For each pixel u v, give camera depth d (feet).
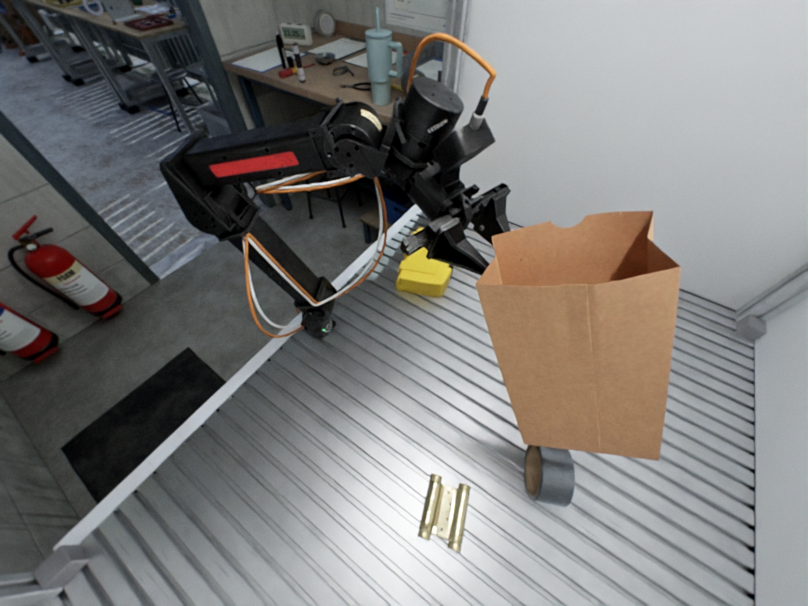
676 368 2.264
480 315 2.567
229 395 2.134
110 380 4.873
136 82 12.196
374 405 2.091
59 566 1.492
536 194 2.879
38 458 4.151
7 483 3.422
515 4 2.073
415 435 1.979
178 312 5.655
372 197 7.758
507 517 1.724
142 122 10.142
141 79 12.385
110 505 1.749
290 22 5.830
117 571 1.573
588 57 2.047
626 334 0.844
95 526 1.691
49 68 13.145
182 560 1.602
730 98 1.815
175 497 1.801
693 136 2.016
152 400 4.682
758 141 1.866
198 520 1.737
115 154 8.937
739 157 1.960
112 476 4.075
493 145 2.798
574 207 2.762
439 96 1.065
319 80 4.586
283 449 1.924
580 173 2.549
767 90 1.717
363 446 1.938
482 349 2.348
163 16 8.098
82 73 11.948
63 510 3.718
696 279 2.589
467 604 1.512
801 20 1.510
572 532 1.716
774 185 1.954
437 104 1.022
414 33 5.294
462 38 2.297
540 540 1.663
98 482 4.032
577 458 1.904
